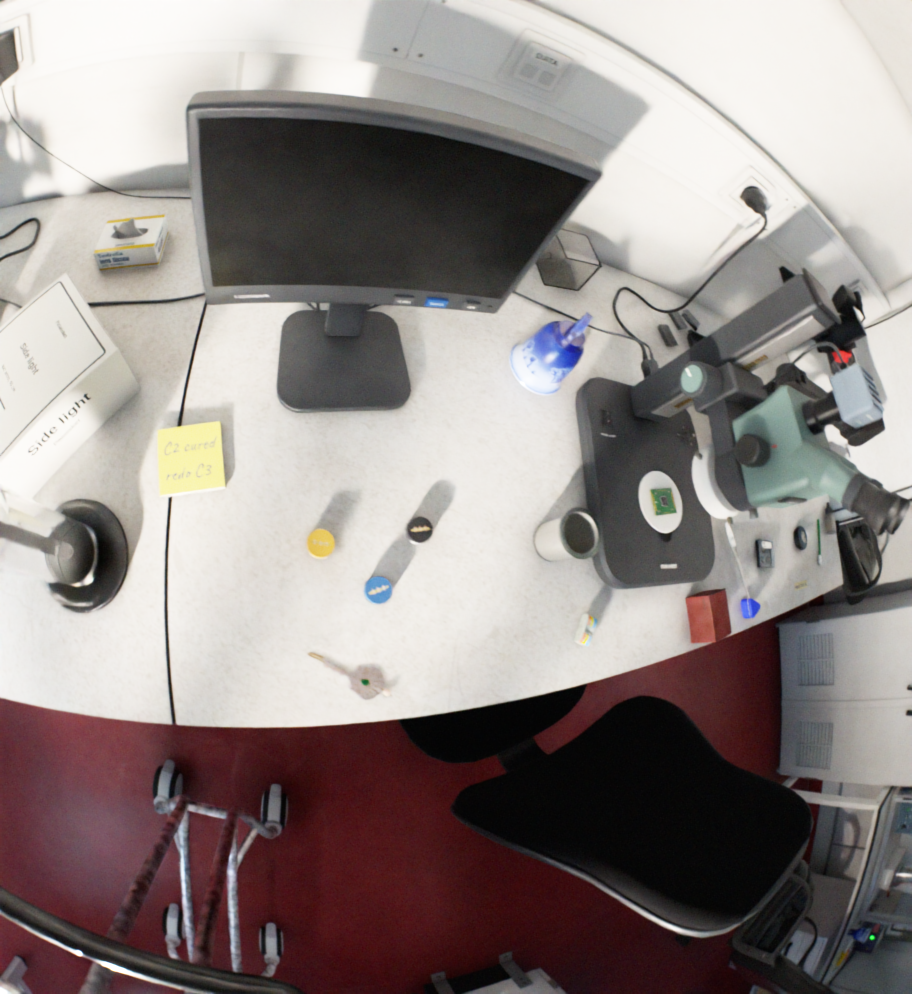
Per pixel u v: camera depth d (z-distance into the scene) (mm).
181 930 529
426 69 342
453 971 806
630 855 351
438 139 222
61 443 321
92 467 357
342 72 375
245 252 280
